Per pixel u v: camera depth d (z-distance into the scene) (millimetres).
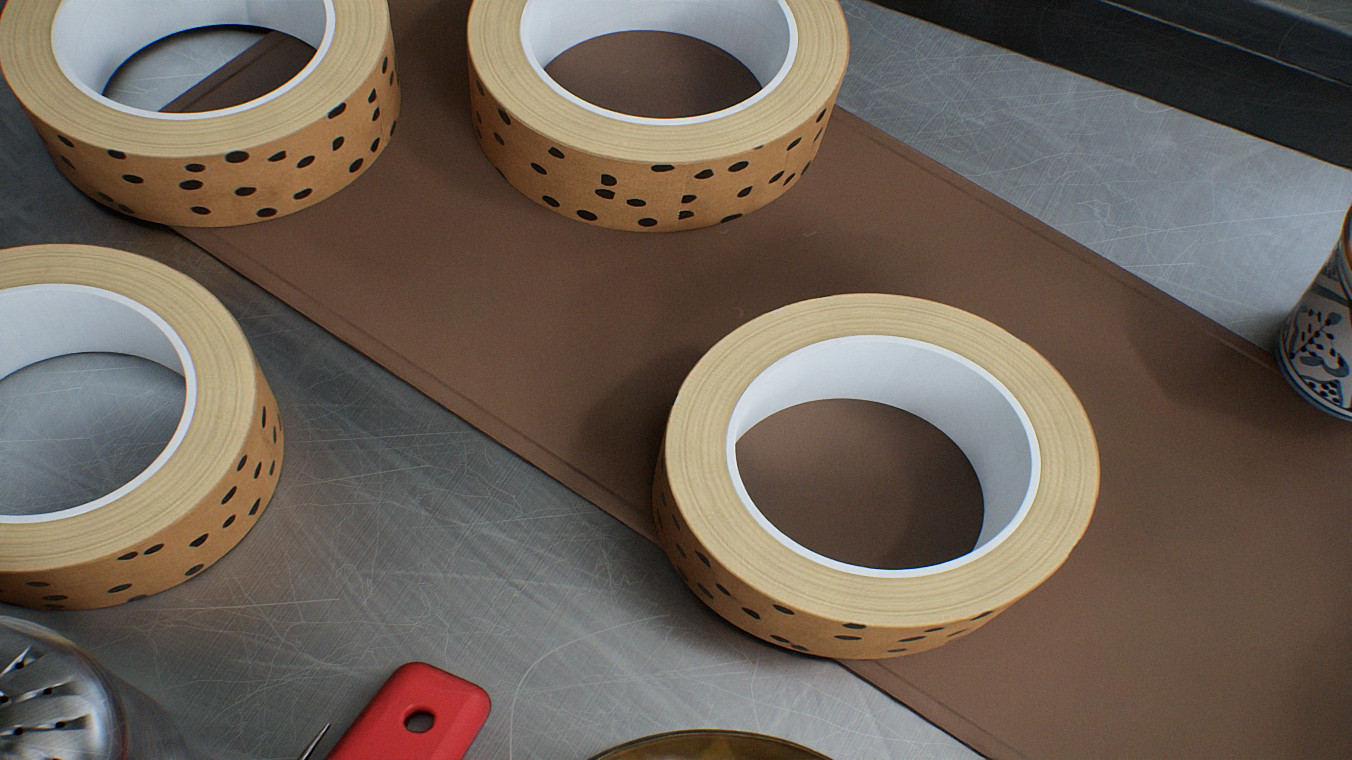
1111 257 517
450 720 416
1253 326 508
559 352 484
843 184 520
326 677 436
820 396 479
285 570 449
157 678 432
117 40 512
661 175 468
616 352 486
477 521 460
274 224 498
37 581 403
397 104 511
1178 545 468
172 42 532
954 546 464
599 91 530
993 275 508
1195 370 496
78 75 488
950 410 465
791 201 515
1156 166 535
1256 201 531
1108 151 537
